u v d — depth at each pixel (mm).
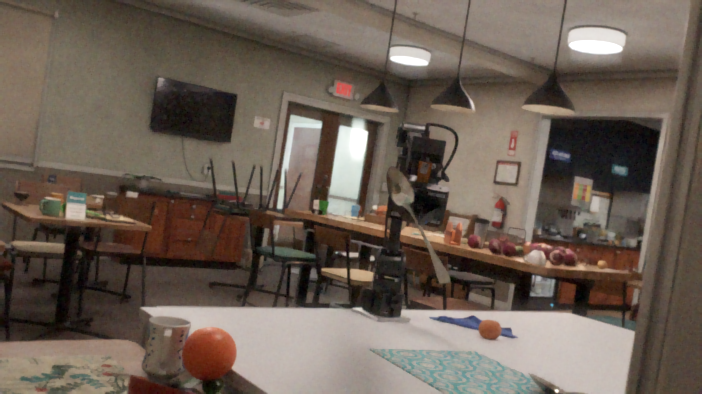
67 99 6808
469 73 8342
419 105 9344
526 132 7885
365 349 1597
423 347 1712
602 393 1526
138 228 3978
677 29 5261
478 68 7951
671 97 6578
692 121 635
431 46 6582
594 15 5230
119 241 7111
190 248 7409
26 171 6659
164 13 7268
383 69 8977
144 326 1668
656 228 652
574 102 7421
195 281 6711
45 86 6655
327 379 1308
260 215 4576
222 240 7633
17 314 4473
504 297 7897
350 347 1594
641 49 6007
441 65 8111
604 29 5465
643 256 6617
